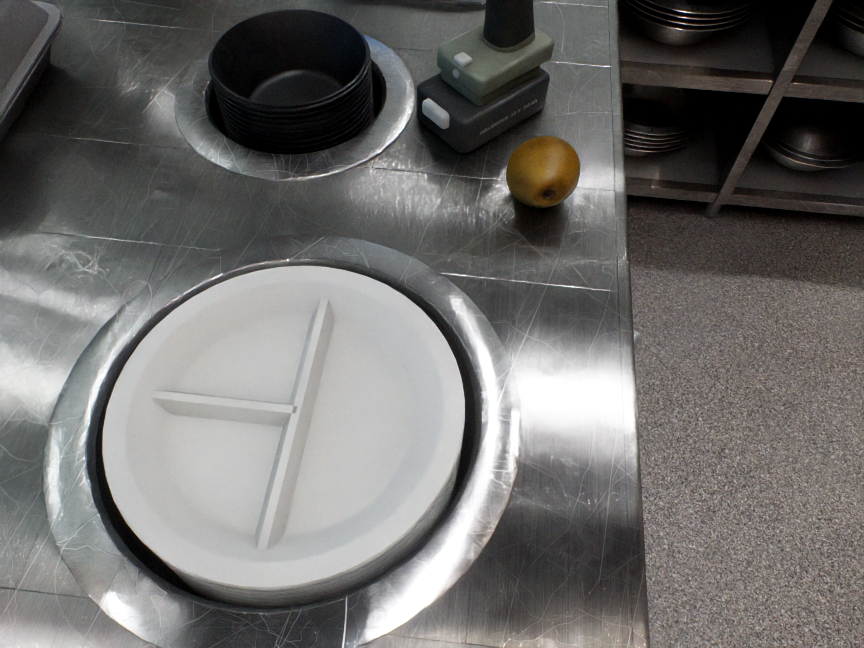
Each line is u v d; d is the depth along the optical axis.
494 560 0.468
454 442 0.501
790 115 1.718
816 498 1.404
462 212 0.641
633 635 0.445
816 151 1.676
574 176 0.607
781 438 1.475
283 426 0.526
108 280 0.589
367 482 0.504
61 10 0.796
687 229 1.792
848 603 1.295
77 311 0.571
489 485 0.493
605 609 0.453
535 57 0.659
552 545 0.475
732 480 1.421
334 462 0.512
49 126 0.691
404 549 0.492
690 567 1.323
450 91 0.672
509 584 0.460
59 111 0.703
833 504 1.398
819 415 1.507
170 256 0.605
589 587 0.460
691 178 1.746
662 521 1.371
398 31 0.790
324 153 0.673
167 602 0.445
